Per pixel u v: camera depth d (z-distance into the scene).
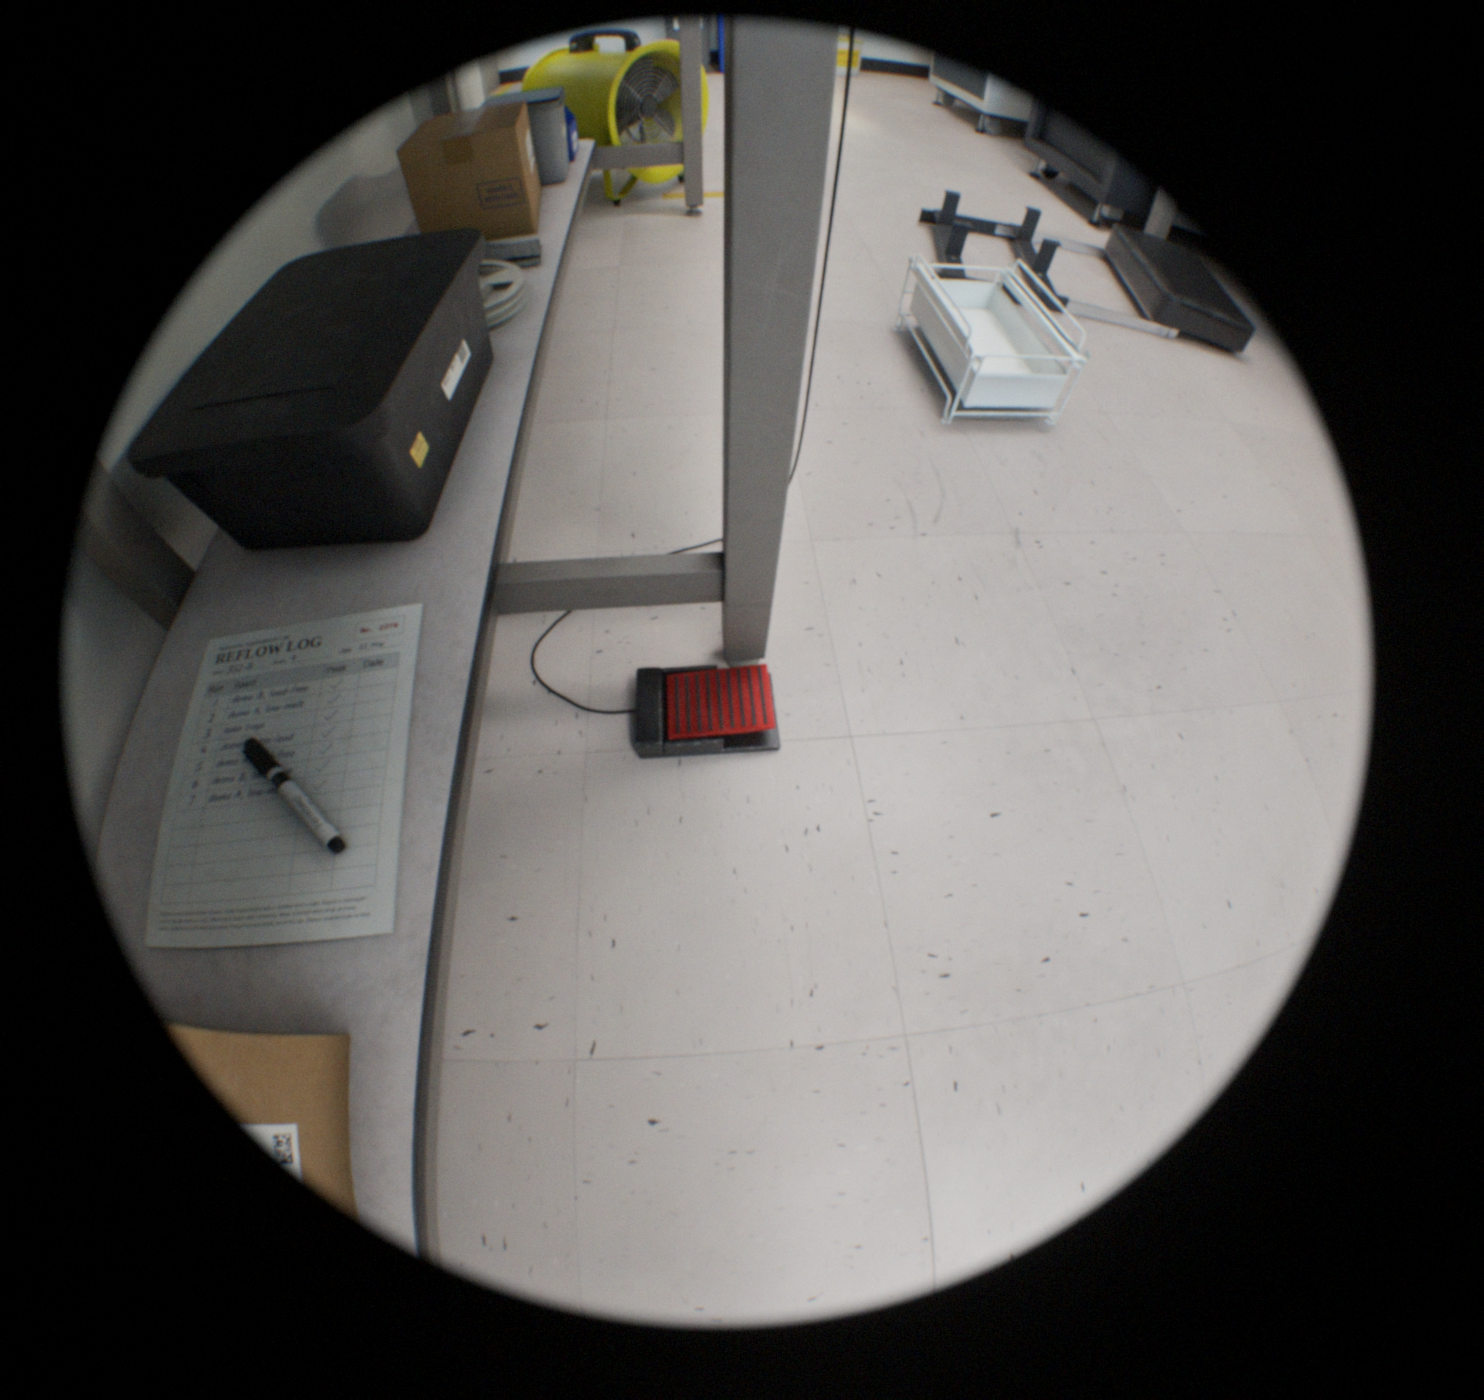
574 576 0.542
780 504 0.461
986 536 0.811
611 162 1.293
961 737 0.650
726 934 0.546
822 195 0.271
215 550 0.544
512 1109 0.466
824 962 0.532
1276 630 0.728
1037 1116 0.456
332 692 0.452
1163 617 0.738
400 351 0.449
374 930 0.359
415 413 0.495
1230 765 0.625
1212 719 0.657
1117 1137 0.438
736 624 0.603
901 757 0.638
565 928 0.548
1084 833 0.590
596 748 0.646
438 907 0.373
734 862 0.581
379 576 0.520
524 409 0.649
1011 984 0.516
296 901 0.367
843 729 0.656
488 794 0.618
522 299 0.765
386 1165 0.290
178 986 0.333
